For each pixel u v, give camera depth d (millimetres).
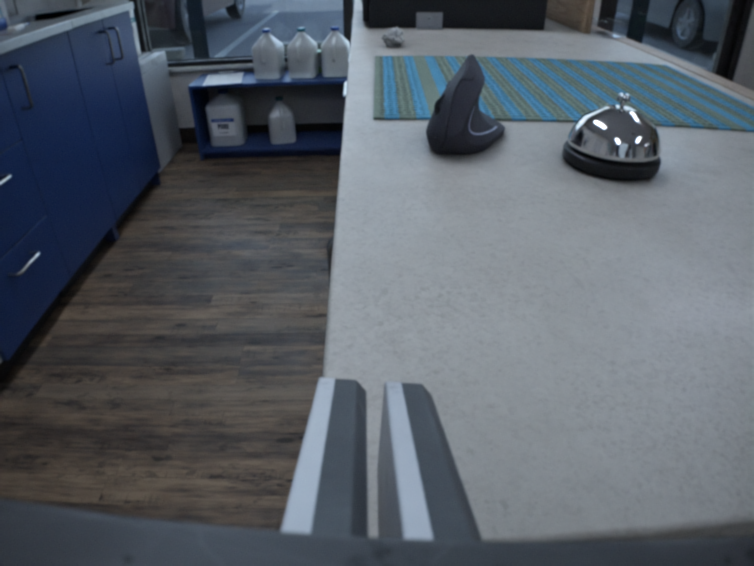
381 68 761
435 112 457
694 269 304
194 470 1231
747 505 172
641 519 171
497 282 295
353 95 640
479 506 179
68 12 2095
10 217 1439
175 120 3048
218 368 1531
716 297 280
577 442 201
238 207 2430
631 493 180
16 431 1315
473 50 907
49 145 1636
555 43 995
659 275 299
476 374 234
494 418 212
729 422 205
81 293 1858
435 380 231
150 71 2653
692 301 277
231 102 2847
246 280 1918
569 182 412
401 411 84
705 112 592
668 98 641
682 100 635
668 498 177
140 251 2106
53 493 1162
